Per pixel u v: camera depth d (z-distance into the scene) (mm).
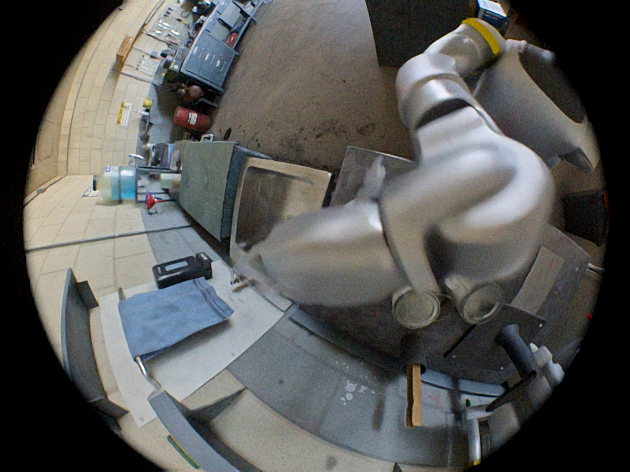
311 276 76
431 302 250
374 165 129
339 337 467
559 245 133
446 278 59
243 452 94
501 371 190
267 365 325
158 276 358
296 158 1492
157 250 570
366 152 392
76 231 290
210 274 556
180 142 1079
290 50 1359
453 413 170
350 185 424
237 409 185
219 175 647
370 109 1109
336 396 273
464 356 276
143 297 272
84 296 140
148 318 231
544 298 152
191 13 868
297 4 1171
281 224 99
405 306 277
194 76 1416
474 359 257
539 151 97
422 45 584
